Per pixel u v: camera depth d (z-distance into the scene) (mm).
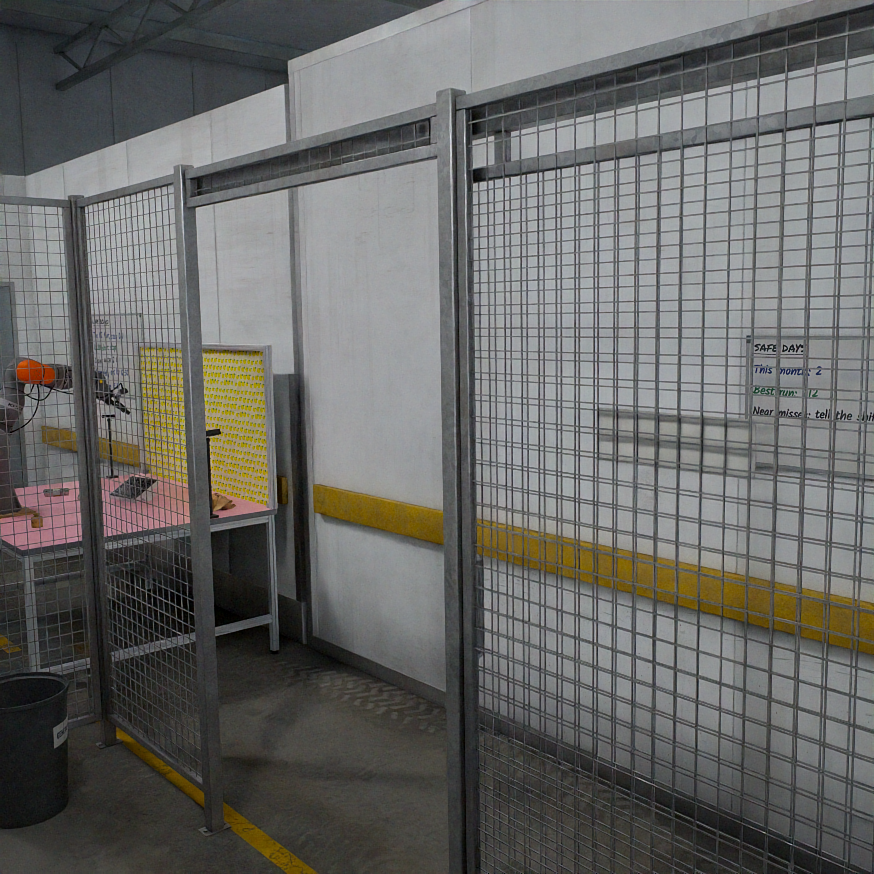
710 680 1777
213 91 13518
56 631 5624
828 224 2861
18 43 11783
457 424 2216
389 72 4322
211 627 3314
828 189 2851
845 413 2862
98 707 4065
